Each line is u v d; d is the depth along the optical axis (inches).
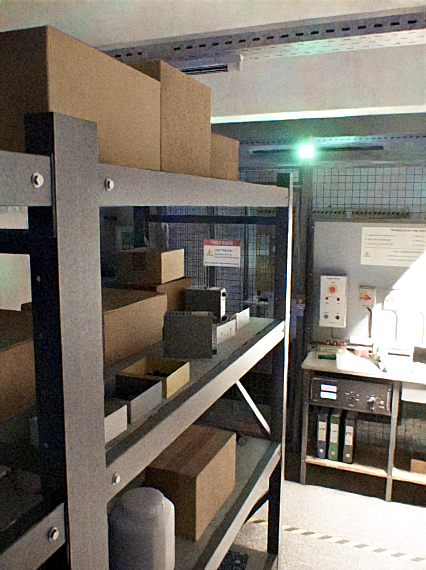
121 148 37.53
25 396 38.72
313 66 133.56
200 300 68.07
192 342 51.95
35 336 26.24
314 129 230.39
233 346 56.68
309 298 147.76
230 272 255.37
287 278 69.44
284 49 69.83
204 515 52.28
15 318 45.58
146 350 54.90
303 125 231.98
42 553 25.48
